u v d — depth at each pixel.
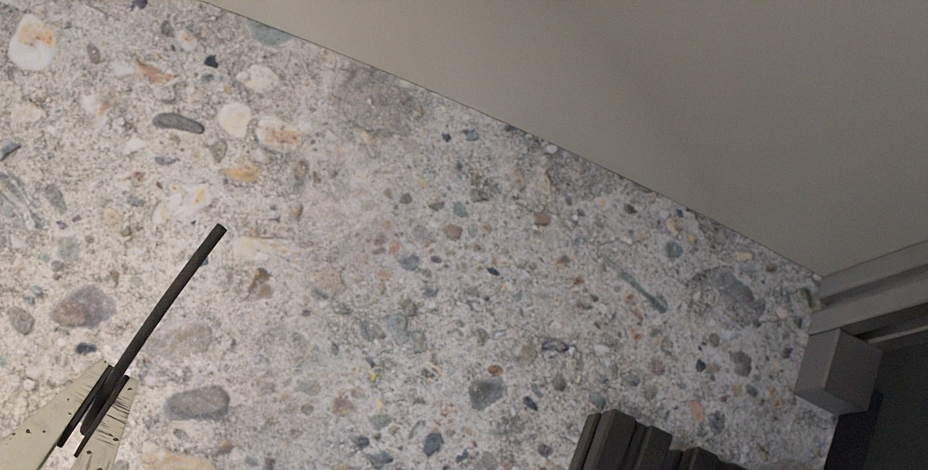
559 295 0.642
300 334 0.642
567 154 0.645
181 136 0.646
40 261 0.643
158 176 0.645
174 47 0.648
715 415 0.640
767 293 0.643
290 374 0.641
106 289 0.642
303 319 0.642
